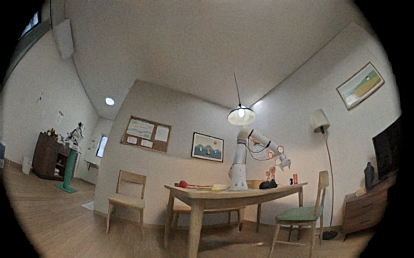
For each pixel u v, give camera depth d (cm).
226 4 81.3
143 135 169.9
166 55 159.3
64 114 152.9
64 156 146.5
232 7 83.9
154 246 72.9
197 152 194.9
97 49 124.2
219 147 216.3
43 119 83.3
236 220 171.2
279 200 130.6
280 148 95.2
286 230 94.3
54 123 120.8
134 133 164.9
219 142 220.7
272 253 53.5
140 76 198.1
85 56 127.7
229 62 164.7
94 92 229.2
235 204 54.8
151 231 107.6
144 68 181.3
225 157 215.2
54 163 102.3
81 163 255.6
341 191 50.3
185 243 91.6
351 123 55.1
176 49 149.7
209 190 58.1
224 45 138.6
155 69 184.8
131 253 49.3
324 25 47.7
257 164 198.3
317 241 36.5
